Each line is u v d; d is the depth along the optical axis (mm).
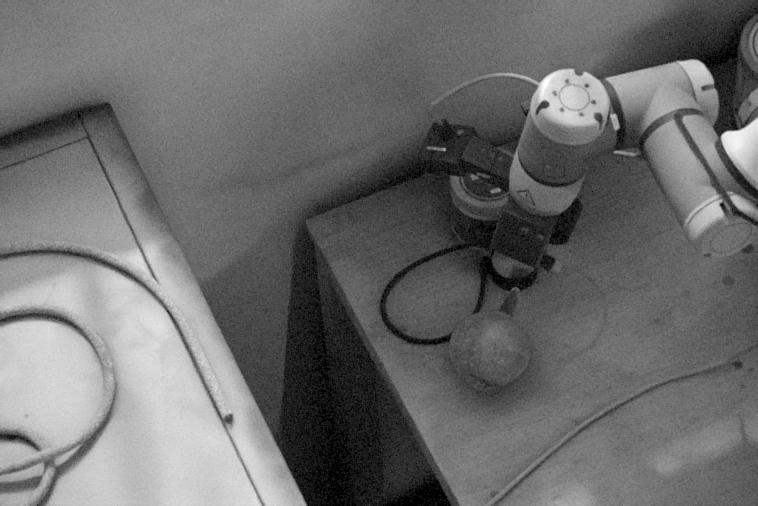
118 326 1622
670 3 2019
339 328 2089
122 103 1792
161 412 1571
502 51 1964
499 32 1940
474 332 1830
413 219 1994
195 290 1640
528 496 1802
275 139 1921
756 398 1851
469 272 1953
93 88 1762
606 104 1673
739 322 1902
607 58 2045
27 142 1742
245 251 2035
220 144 1892
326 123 1935
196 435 1557
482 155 1802
